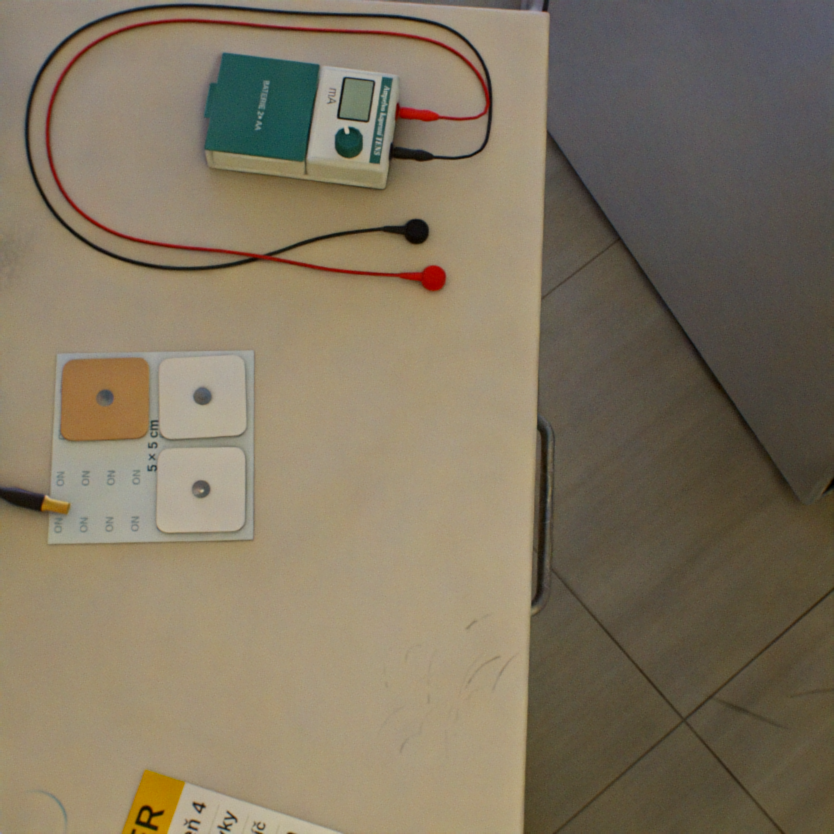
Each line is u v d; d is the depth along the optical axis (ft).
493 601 3.231
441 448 3.336
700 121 5.465
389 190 3.534
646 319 6.563
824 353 5.451
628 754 5.968
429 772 3.113
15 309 3.413
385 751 3.124
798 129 4.928
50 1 3.671
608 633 6.120
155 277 3.447
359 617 3.211
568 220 6.704
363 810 3.085
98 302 3.424
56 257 3.456
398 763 3.117
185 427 3.323
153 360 3.379
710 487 6.329
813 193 5.026
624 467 6.346
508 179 3.552
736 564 6.226
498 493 3.307
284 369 3.385
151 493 3.281
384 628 3.205
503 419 3.362
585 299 6.585
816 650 6.122
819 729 6.021
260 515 3.276
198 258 3.465
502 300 3.454
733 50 5.053
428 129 3.588
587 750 5.968
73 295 3.428
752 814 5.908
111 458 3.304
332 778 3.104
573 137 6.486
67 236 3.474
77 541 3.243
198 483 3.280
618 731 5.996
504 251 3.493
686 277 6.151
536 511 6.274
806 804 5.926
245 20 3.669
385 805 3.089
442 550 3.263
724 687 6.063
